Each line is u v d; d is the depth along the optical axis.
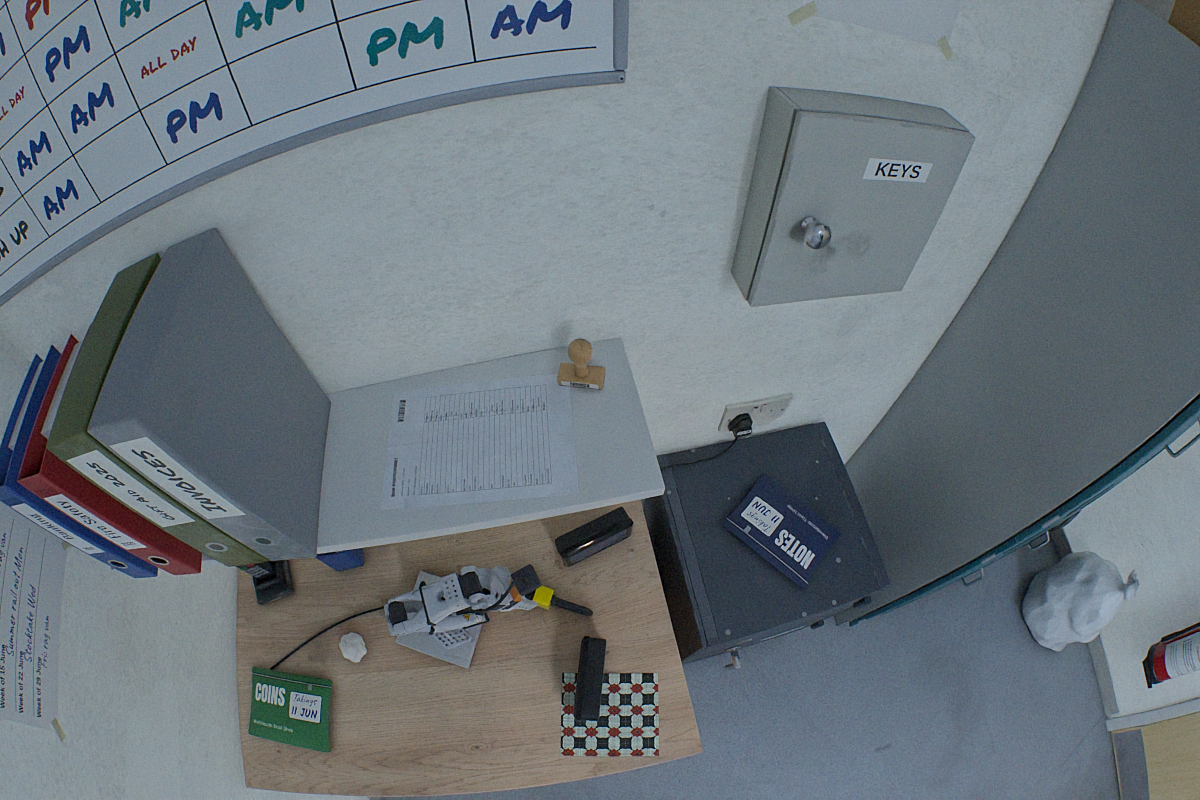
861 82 0.428
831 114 0.400
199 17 0.227
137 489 0.350
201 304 0.374
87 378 0.297
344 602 0.914
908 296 0.776
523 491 0.605
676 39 0.377
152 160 0.309
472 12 0.314
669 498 1.006
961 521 0.915
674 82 0.417
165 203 0.362
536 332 0.685
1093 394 0.541
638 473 0.616
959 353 0.861
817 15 0.359
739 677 1.482
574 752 0.778
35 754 0.248
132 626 0.565
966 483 0.891
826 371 0.934
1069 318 0.567
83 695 0.395
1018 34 0.348
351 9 0.280
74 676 0.391
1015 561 1.614
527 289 0.615
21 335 0.375
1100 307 0.498
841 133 0.413
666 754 0.775
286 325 0.558
